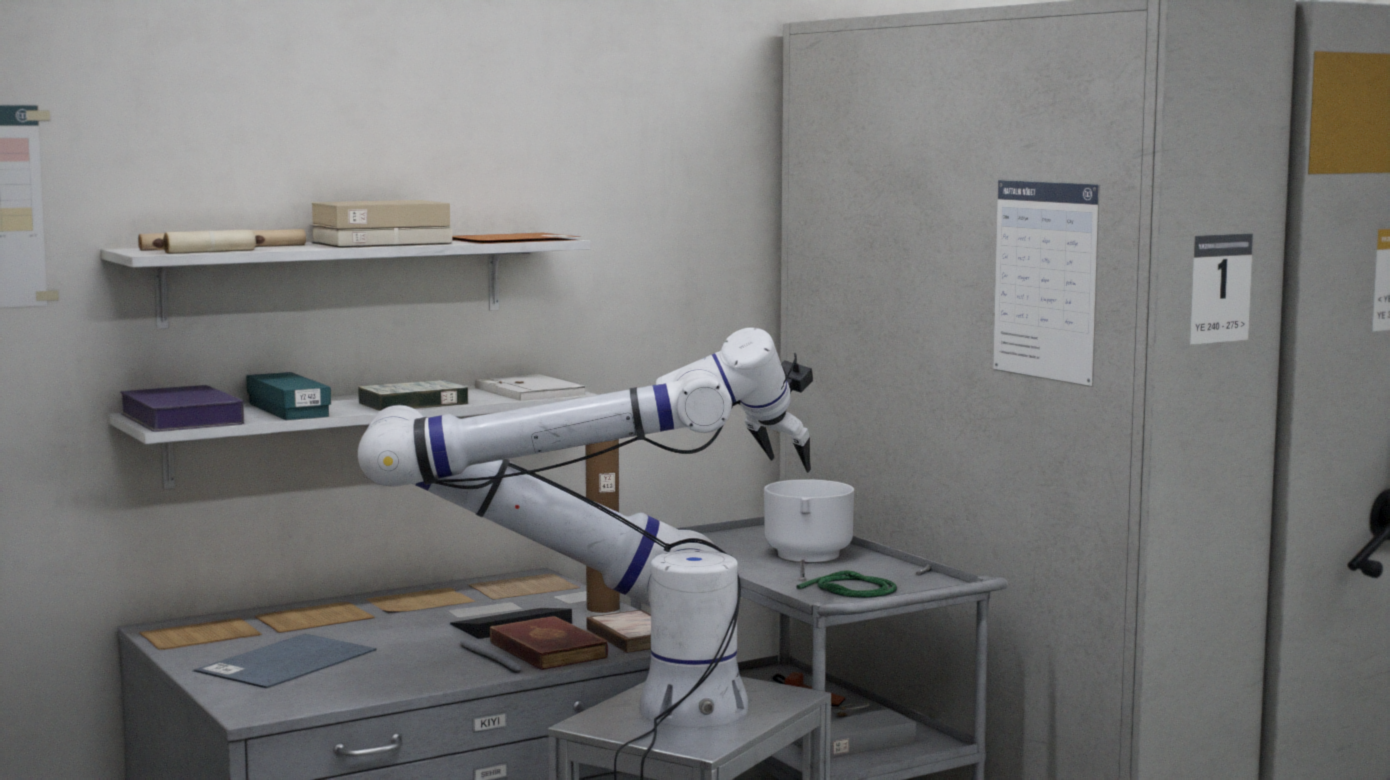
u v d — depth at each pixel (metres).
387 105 4.020
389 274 4.071
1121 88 3.522
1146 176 3.483
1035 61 3.724
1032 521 3.834
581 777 3.586
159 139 3.773
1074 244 3.662
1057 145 3.687
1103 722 3.694
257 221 3.901
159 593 3.891
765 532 4.074
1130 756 3.636
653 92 4.360
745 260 4.554
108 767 3.881
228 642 3.722
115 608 3.847
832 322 4.400
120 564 3.840
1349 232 3.704
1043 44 3.700
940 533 4.103
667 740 3.207
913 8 4.726
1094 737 3.720
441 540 4.218
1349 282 3.722
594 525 3.453
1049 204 3.716
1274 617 3.760
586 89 4.267
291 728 3.255
